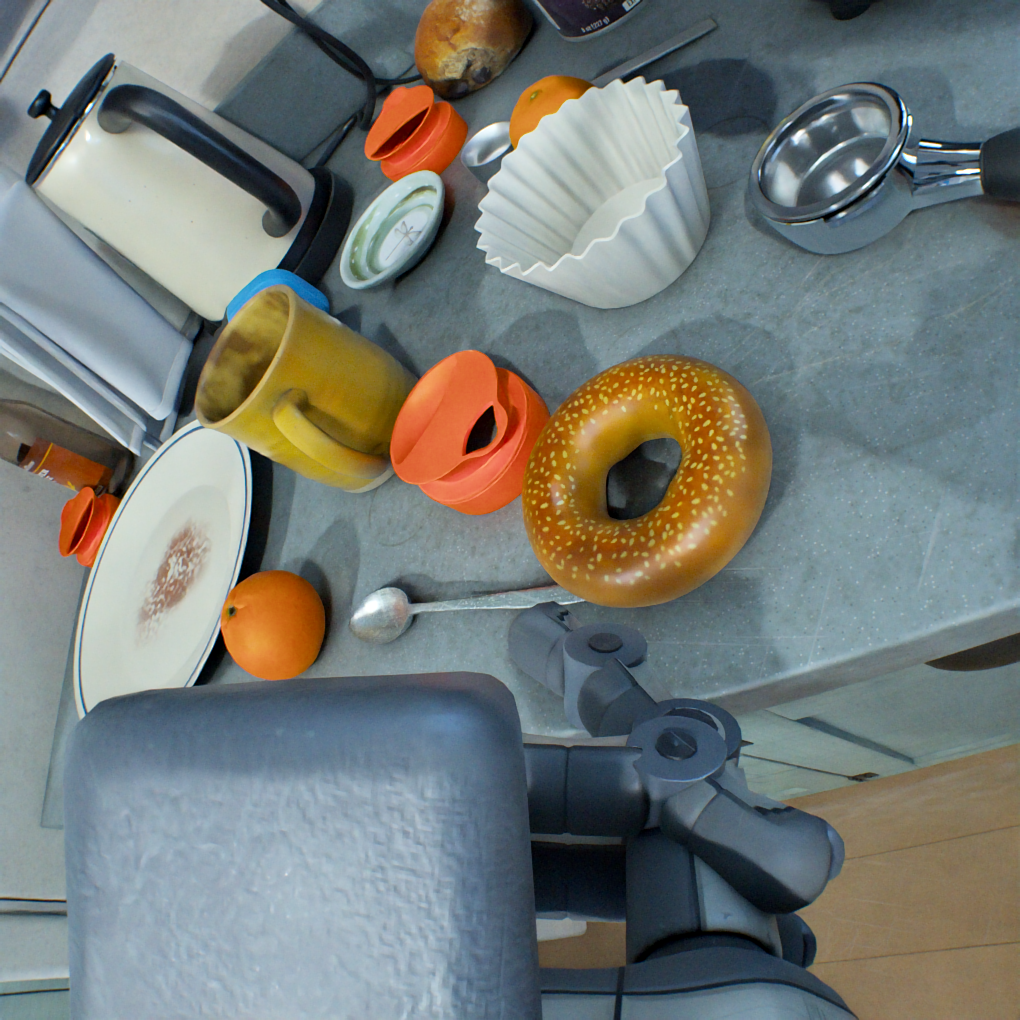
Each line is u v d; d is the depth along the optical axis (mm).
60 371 520
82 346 521
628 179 374
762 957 74
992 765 880
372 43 620
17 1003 1101
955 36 284
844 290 277
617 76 410
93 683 529
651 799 109
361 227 518
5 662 596
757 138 337
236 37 619
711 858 99
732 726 130
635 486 306
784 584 249
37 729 597
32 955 516
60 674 635
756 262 310
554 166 371
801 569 247
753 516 247
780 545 256
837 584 237
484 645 323
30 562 651
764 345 291
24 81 623
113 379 552
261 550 471
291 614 369
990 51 270
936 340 245
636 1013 66
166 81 647
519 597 315
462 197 486
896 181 243
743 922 90
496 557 339
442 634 342
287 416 333
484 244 347
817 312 281
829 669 232
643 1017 65
